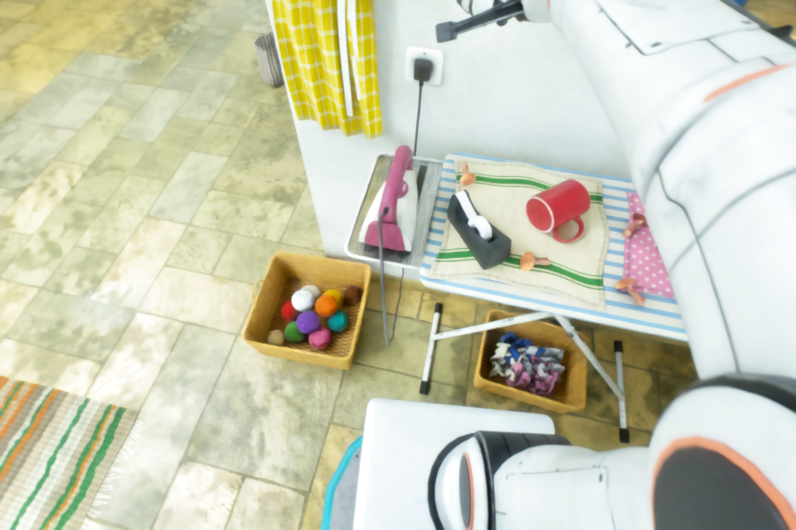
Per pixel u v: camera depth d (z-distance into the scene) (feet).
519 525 0.994
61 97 8.217
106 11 9.959
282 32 2.839
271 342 5.186
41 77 8.578
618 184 3.030
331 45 2.797
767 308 0.414
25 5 10.161
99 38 9.336
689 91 0.529
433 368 5.211
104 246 6.276
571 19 0.888
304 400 5.021
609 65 0.712
